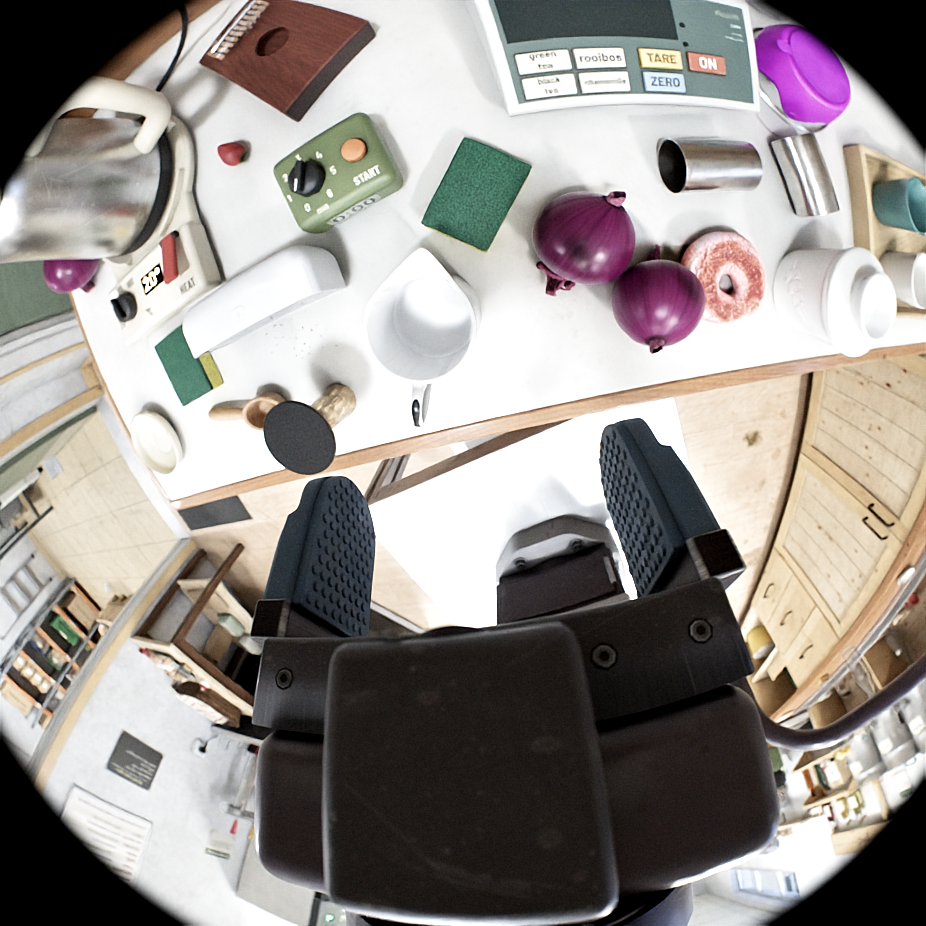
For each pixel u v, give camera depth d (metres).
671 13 0.094
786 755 1.693
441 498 0.565
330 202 0.208
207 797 1.112
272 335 0.299
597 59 0.138
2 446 0.654
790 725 1.343
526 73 0.152
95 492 1.650
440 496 0.563
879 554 0.754
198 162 0.201
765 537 1.593
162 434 0.355
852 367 0.804
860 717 0.171
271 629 0.070
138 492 1.606
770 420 1.241
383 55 0.165
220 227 0.241
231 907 0.677
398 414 0.340
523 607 0.502
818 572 1.131
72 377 1.062
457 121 0.203
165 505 1.637
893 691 0.154
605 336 0.293
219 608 1.588
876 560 0.768
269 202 0.233
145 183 0.165
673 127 0.188
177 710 1.251
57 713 0.615
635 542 0.094
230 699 1.330
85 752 0.623
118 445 1.432
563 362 0.308
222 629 1.691
